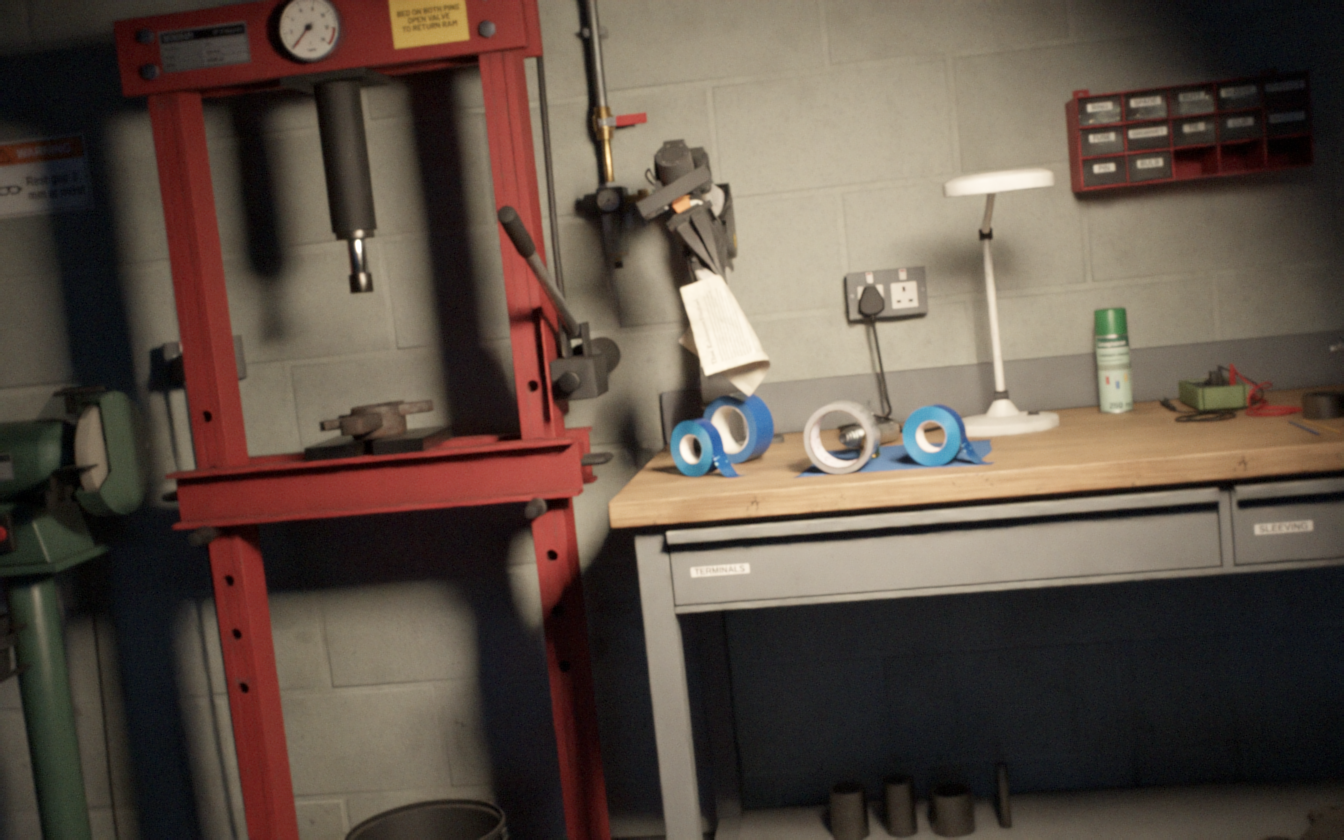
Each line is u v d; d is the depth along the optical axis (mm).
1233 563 2234
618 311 2981
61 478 2785
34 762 2941
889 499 2254
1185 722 2935
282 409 3089
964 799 2790
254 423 3100
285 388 3083
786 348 2947
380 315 3040
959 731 2993
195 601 3161
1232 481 2220
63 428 2871
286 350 3073
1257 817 2741
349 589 3116
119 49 2655
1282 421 2426
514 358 2662
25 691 2923
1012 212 2864
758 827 2940
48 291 3121
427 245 3011
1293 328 2825
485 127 2969
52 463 2836
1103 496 2236
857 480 2273
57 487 2769
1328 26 2756
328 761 3166
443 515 3072
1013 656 2962
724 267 2489
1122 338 2727
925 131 2866
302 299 3056
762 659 3027
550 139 2956
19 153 3091
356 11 2595
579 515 3037
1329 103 2771
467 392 3037
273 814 2821
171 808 3225
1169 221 2830
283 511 2736
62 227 3101
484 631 3090
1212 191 2815
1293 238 2806
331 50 2579
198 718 3191
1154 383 2852
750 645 3025
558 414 2682
